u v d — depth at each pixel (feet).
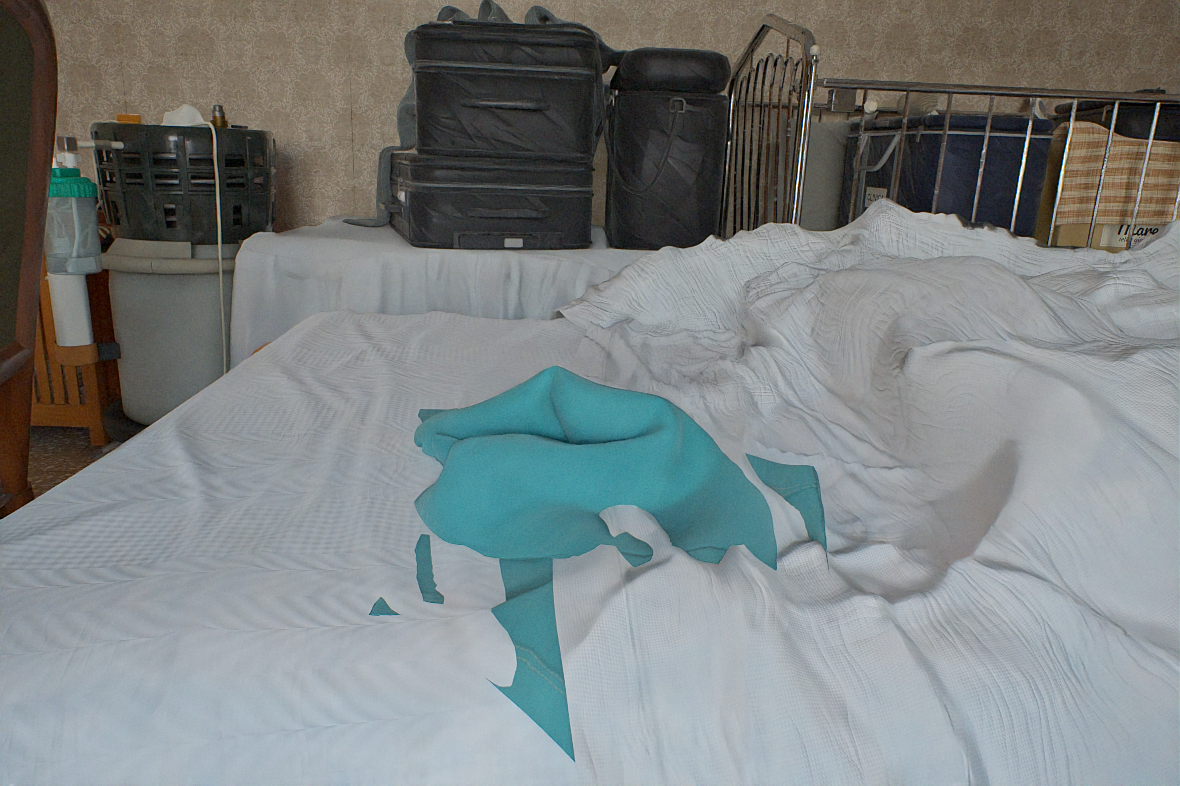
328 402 2.214
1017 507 1.285
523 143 5.040
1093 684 1.096
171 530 1.508
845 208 6.090
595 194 6.905
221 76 6.531
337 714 1.079
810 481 1.545
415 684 1.111
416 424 2.052
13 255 2.230
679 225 5.239
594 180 6.874
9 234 2.186
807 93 4.570
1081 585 1.193
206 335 5.351
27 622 1.213
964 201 4.893
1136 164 4.897
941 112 6.626
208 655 1.132
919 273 2.116
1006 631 1.140
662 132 5.084
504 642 1.162
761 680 1.041
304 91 6.588
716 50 6.641
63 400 6.006
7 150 2.097
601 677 1.072
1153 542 1.180
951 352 1.581
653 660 1.104
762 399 2.167
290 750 1.055
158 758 1.041
